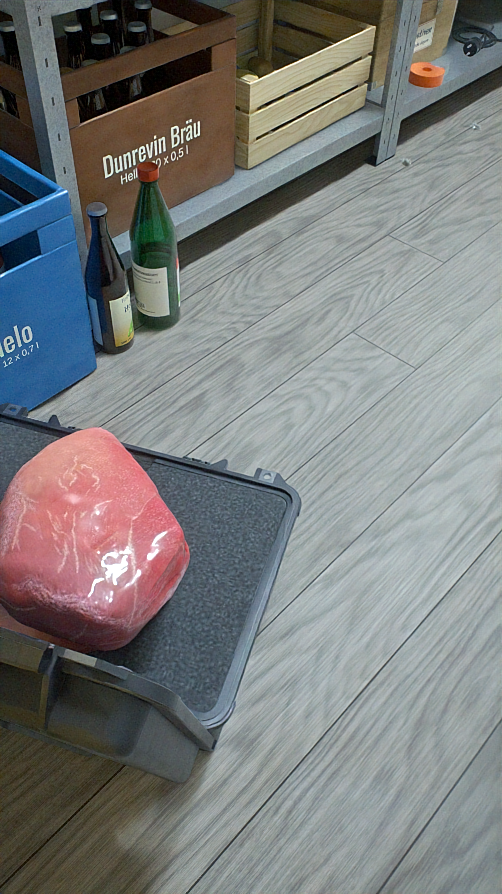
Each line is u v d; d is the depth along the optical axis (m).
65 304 1.102
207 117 1.307
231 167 1.425
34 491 0.728
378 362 1.281
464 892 0.752
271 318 1.353
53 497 0.722
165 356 1.277
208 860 0.765
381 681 0.898
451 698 0.886
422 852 0.775
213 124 1.327
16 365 1.095
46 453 0.768
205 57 1.323
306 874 0.759
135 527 0.712
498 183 1.699
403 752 0.843
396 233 1.550
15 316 1.043
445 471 1.122
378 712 0.873
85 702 0.437
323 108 1.551
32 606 0.675
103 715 0.434
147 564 0.691
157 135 1.243
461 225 1.577
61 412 1.182
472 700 0.886
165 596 0.713
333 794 0.811
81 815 0.790
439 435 1.171
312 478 1.106
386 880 0.758
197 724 0.564
